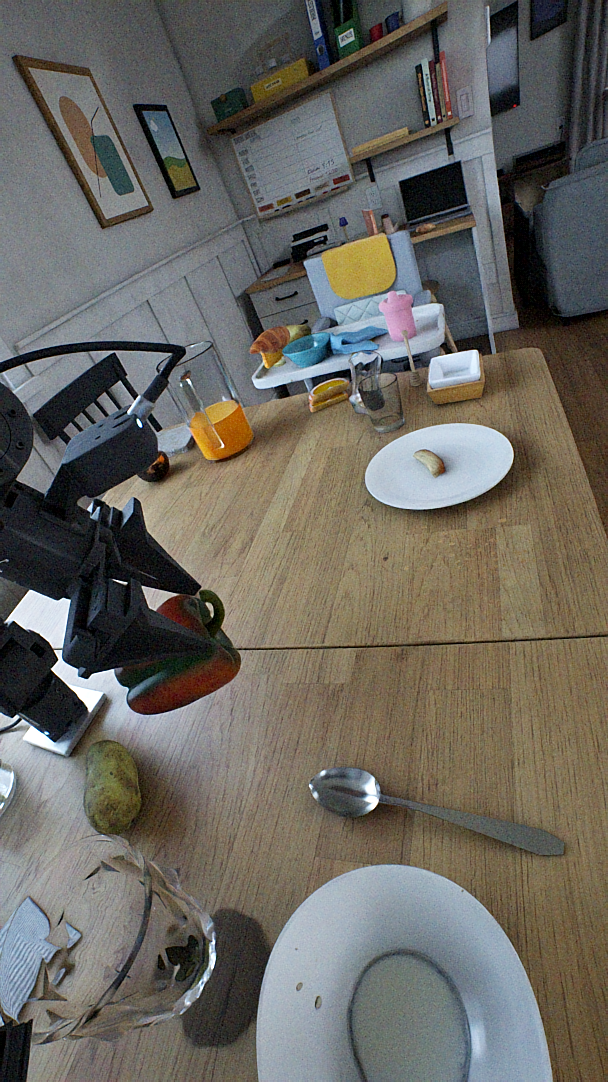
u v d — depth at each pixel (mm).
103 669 288
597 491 1612
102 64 1790
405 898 297
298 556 666
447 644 487
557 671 419
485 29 2022
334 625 553
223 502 846
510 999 241
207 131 2308
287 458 887
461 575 544
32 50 1492
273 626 583
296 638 557
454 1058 254
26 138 1433
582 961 273
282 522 740
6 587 1264
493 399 807
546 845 321
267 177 2579
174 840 419
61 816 474
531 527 561
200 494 897
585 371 2224
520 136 4282
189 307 2223
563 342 2522
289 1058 253
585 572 487
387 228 2396
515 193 4573
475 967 271
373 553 620
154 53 2124
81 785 497
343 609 566
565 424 688
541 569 510
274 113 2373
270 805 417
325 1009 281
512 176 4188
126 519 349
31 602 820
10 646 484
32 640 493
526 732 390
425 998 275
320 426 942
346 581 599
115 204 1765
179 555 768
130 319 1836
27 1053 164
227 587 668
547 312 2900
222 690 535
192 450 1067
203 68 2304
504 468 628
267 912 351
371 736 436
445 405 844
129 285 1826
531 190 4524
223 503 843
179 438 1122
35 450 1399
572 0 3698
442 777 387
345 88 2245
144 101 2017
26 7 1495
